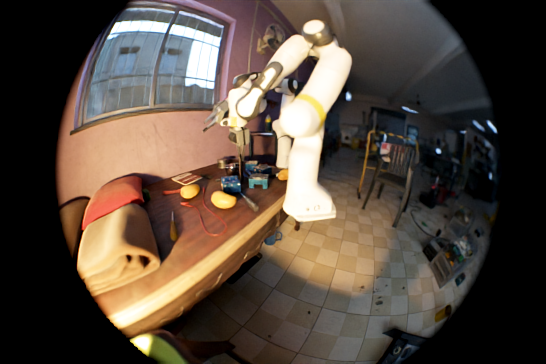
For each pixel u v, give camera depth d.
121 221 0.163
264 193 0.646
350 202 1.513
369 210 1.307
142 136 0.530
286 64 0.381
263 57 1.369
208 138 1.048
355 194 1.715
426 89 2.156
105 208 0.169
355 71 3.487
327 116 4.580
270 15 1.133
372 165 3.443
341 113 6.961
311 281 0.611
